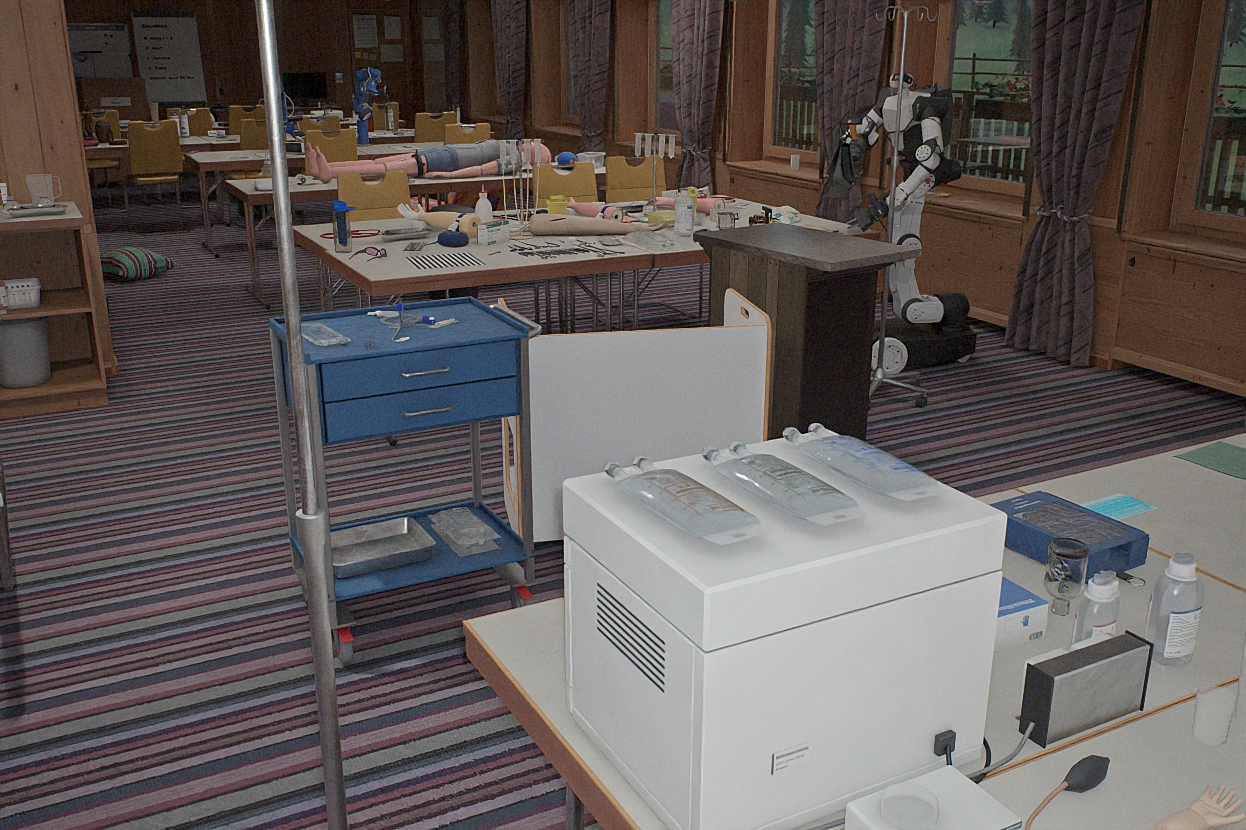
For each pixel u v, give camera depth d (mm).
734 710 1365
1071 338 6191
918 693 1514
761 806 1433
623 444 3910
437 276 4816
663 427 3920
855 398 4658
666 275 8450
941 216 7077
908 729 1524
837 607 1398
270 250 9343
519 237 5655
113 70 13585
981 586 1513
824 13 7545
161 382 5883
